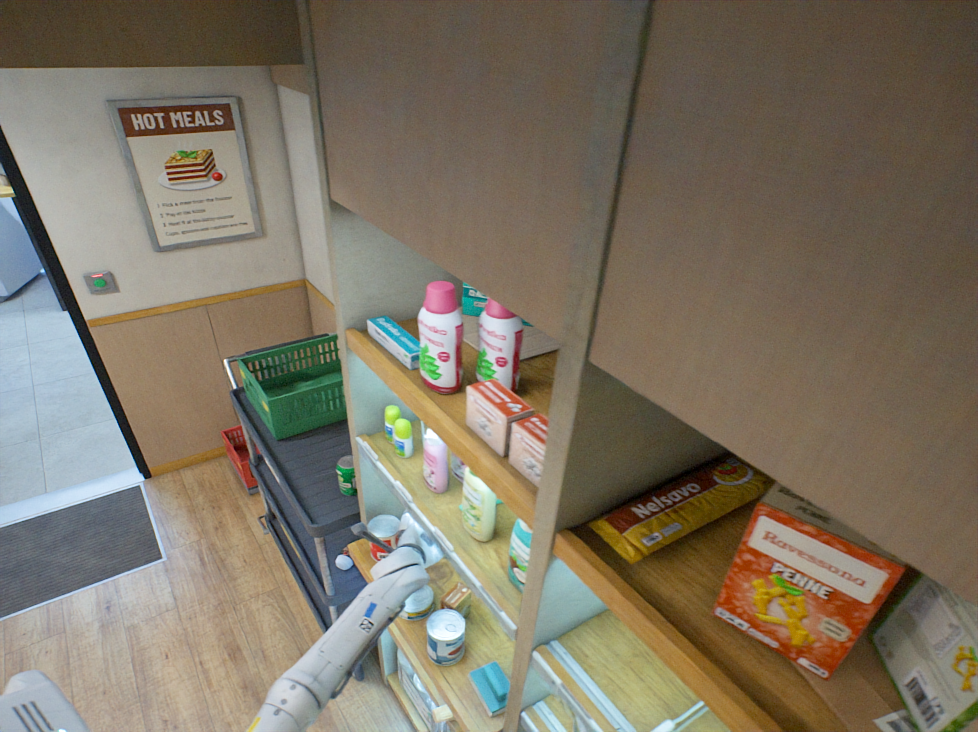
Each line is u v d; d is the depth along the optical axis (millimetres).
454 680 1241
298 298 2822
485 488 1022
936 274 317
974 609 506
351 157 887
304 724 820
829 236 356
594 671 903
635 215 475
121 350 2513
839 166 339
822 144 343
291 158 2418
